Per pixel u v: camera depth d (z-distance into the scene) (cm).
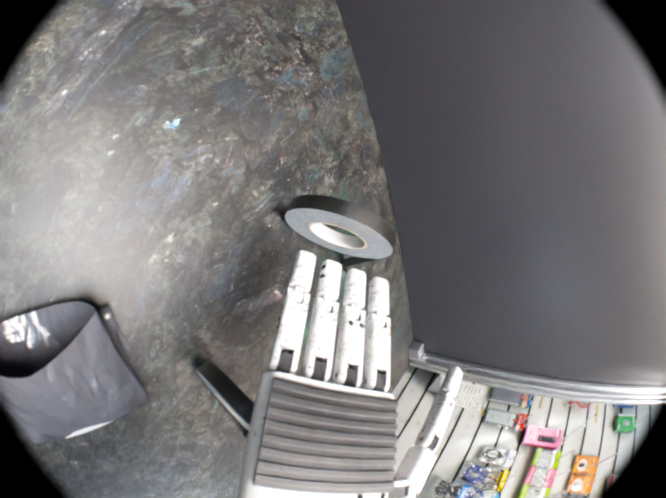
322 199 20.7
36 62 6.5
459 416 94.4
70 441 9.6
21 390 5.2
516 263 33.6
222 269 21.9
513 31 18.7
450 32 23.5
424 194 38.4
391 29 27.5
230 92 20.4
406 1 23.8
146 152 15.8
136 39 12.6
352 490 9.3
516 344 39.3
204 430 20.2
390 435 12.0
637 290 20.0
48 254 10.7
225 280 22.2
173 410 18.0
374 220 20.7
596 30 11.1
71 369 8.4
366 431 11.8
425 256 43.9
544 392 35.8
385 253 25.0
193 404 19.6
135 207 15.8
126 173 14.9
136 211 15.9
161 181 17.1
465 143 30.7
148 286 17.0
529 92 21.8
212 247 21.1
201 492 18.7
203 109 18.8
